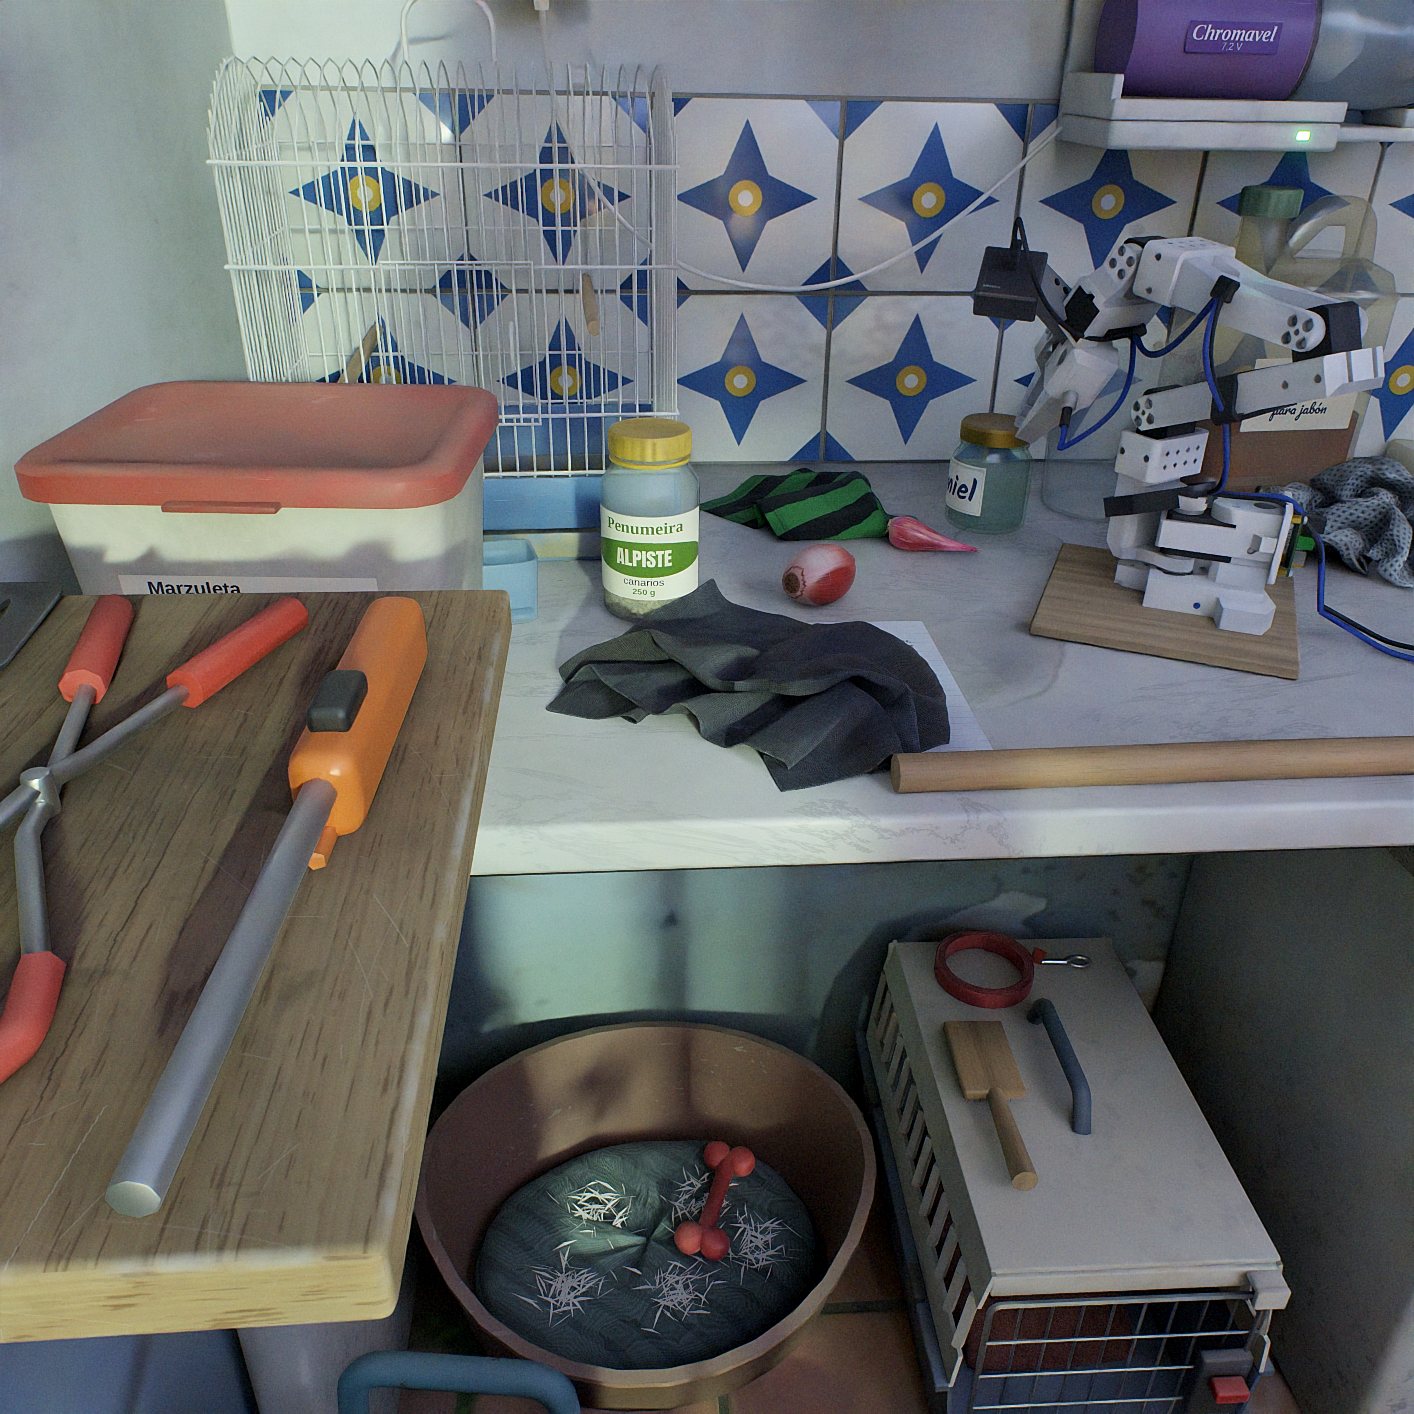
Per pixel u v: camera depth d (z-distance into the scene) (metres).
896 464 1.126
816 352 1.067
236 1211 0.216
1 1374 0.549
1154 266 0.744
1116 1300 1.005
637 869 0.605
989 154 1.000
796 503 0.946
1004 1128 1.083
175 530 0.543
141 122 0.747
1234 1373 1.041
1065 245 1.040
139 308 0.736
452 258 1.005
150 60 0.764
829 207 1.010
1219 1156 1.100
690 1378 1.102
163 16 0.788
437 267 0.786
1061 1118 1.136
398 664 0.361
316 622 0.439
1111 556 0.897
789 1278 1.262
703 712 0.658
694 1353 1.187
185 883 0.300
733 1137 1.438
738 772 0.635
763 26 0.952
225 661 0.386
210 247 0.869
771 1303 1.236
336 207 0.980
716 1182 1.331
